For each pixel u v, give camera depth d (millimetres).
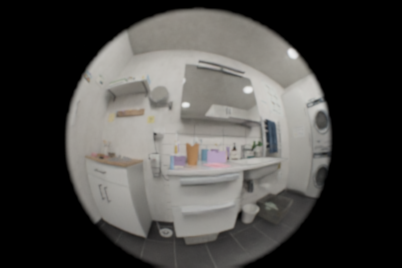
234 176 444
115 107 787
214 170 448
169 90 932
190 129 931
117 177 462
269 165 568
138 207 528
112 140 756
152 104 884
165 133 883
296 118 1054
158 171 752
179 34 690
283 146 1219
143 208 616
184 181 398
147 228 527
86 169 386
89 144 482
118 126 786
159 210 783
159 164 771
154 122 874
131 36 406
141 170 751
